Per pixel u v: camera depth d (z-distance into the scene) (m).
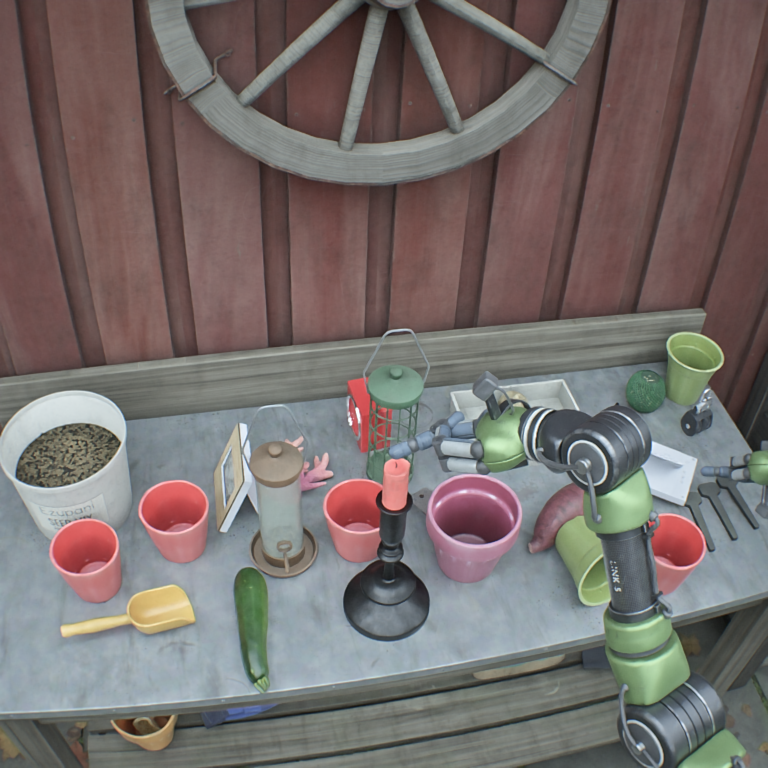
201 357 1.438
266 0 1.077
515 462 0.889
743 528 1.352
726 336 1.709
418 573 1.270
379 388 1.271
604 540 0.841
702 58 1.246
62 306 1.317
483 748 1.628
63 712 1.052
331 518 1.273
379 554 1.127
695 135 1.349
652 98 1.284
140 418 1.483
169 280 1.357
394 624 1.172
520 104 1.179
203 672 1.119
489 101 1.258
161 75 1.117
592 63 1.243
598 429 0.802
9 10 0.972
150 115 1.155
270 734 1.631
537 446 0.875
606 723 1.672
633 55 1.223
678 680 0.855
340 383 1.529
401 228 1.366
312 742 1.623
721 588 1.258
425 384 1.576
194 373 1.441
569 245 1.483
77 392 1.295
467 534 1.314
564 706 1.706
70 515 1.197
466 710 1.696
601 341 1.598
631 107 1.289
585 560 1.192
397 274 1.427
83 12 1.006
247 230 1.304
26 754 1.173
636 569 0.840
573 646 1.203
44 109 1.104
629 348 1.628
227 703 1.106
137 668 1.113
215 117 1.096
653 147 1.350
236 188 1.250
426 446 0.967
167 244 1.310
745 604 1.266
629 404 1.559
